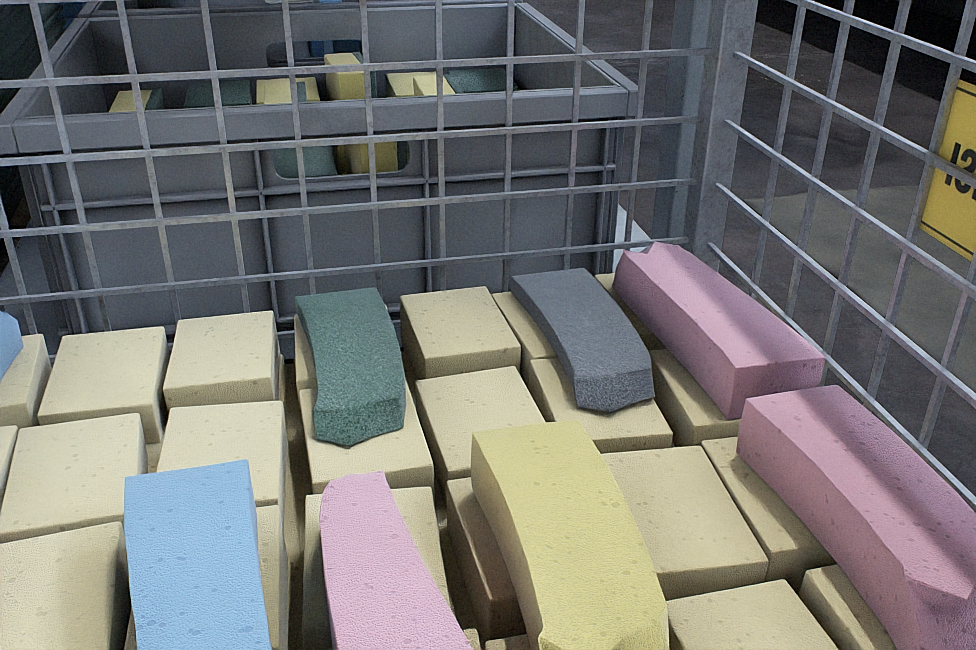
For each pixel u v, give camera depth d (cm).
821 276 58.0
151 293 76.8
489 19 106.5
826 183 183.0
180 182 72.8
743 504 47.2
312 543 44.2
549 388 56.4
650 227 163.5
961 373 122.2
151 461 55.1
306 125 71.4
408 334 64.4
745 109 226.3
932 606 38.1
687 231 74.4
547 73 96.8
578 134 78.3
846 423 46.9
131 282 76.0
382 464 49.7
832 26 310.3
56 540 44.5
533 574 37.6
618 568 38.0
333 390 53.0
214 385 56.6
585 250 72.7
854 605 41.1
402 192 77.4
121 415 53.5
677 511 46.6
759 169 189.6
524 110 74.7
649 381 55.3
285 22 59.8
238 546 38.8
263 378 57.0
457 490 48.0
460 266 82.0
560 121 77.4
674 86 79.9
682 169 81.7
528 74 104.2
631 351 57.0
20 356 59.0
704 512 46.6
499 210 80.2
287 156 80.8
